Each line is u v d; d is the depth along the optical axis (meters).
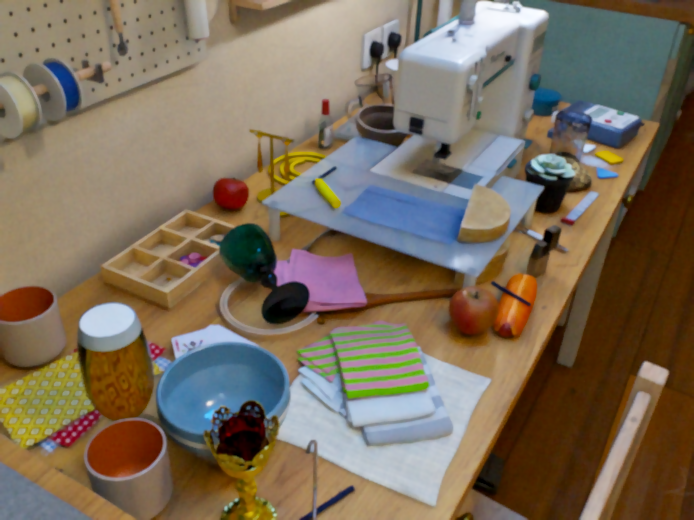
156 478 0.690
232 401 0.845
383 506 0.743
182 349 0.916
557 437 1.822
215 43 1.185
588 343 2.142
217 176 1.308
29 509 0.552
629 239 2.661
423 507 0.743
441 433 0.818
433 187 1.192
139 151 1.107
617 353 2.108
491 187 1.248
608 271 2.475
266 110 1.381
